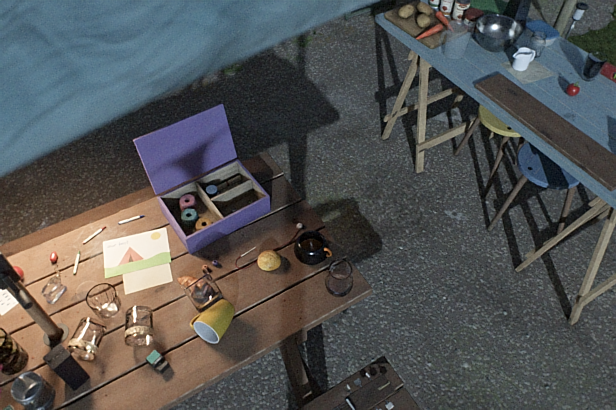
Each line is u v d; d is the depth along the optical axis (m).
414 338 2.266
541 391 2.118
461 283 2.453
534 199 2.807
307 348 2.230
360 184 2.866
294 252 1.644
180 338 1.472
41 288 1.575
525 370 2.176
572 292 2.427
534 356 2.217
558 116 2.076
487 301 2.391
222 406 2.065
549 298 2.405
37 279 1.598
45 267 1.624
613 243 2.618
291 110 3.279
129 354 1.439
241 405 2.068
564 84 2.249
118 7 0.244
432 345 2.245
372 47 3.758
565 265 2.527
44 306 1.534
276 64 3.606
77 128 0.212
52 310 1.526
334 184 2.864
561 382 2.144
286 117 3.234
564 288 2.441
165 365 1.397
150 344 1.460
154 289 1.577
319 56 3.676
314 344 2.242
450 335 2.277
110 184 2.845
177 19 0.250
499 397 2.100
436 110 3.295
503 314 2.348
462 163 2.983
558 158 1.955
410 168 2.952
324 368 2.172
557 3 4.207
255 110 3.275
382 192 2.829
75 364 1.311
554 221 2.708
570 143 1.972
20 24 0.228
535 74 2.293
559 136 1.997
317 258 1.610
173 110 3.267
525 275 2.486
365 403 1.564
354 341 2.254
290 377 1.714
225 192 1.741
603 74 2.291
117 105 0.222
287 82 3.471
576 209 2.764
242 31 0.255
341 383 1.692
